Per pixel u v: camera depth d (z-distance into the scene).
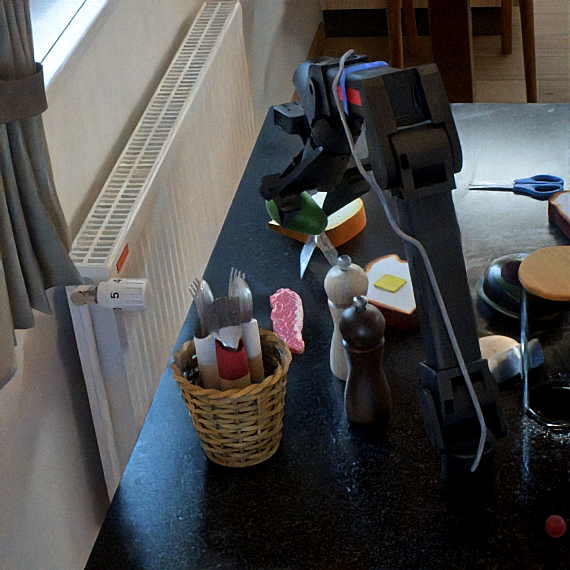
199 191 2.736
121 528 1.680
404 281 1.951
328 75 1.730
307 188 1.902
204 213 2.771
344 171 1.890
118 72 2.612
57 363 2.343
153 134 2.578
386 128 1.536
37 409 2.263
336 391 1.825
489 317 1.899
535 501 1.597
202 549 1.628
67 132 2.369
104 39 2.536
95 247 2.288
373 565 1.561
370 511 1.633
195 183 2.724
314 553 1.593
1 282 1.890
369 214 2.161
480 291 1.924
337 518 1.633
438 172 1.545
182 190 2.626
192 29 2.939
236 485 1.709
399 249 2.069
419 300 1.583
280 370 1.671
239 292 1.662
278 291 2.013
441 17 3.490
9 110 1.837
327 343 1.911
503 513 1.591
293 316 1.958
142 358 2.424
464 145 2.289
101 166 2.532
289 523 1.640
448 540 1.572
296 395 1.831
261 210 2.220
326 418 1.784
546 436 1.685
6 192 1.932
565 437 1.677
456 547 1.561
